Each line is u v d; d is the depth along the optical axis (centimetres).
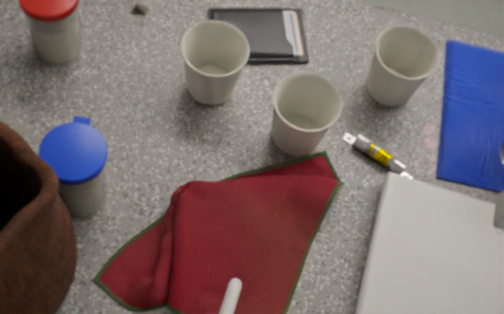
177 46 71.8
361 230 65.2
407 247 62.6
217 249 61.3
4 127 45.6
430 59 68.8
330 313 61.4
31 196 55.0
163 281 59.2
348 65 73.4
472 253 63.1
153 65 70.4
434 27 77.1
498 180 69.1
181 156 66.3
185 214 61.5
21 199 56.8
